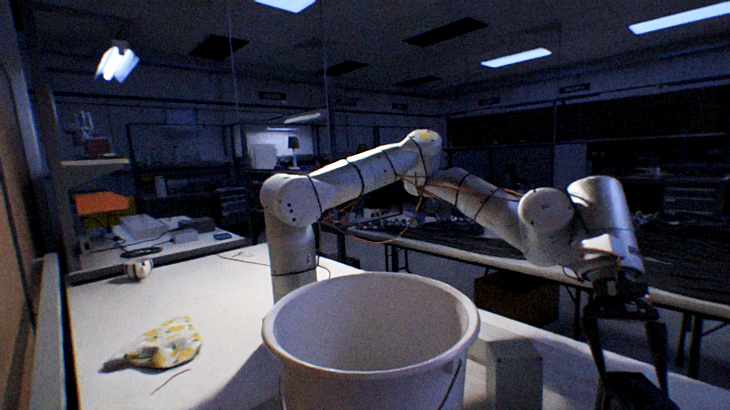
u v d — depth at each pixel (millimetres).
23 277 899
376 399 333
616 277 540
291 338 494
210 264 1557
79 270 1426
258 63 6176
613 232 597
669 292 1310
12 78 1722
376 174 879
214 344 877
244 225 6210
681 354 1979
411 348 566
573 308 2751
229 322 992
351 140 7996
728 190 3887
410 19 4469
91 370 791
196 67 5372
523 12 4422
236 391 695
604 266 579
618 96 4166
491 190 851
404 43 5450
